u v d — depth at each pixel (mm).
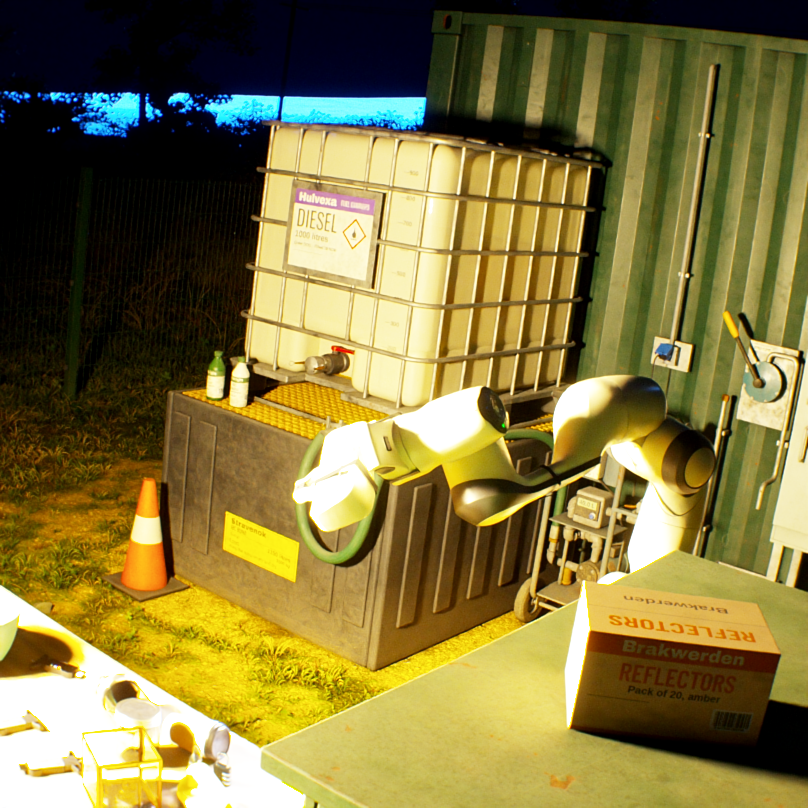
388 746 824
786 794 803
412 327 4088
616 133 4844
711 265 4654
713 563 1325
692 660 859
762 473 4611
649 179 4810
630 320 4948
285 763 781
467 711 895
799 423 3999
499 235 4302
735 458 4692
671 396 4865
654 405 1745
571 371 5159
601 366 5031
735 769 838
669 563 1308
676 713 870
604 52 4864
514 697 929
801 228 4378
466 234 4127
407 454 1525
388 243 4065
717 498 4776
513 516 4565
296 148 4340
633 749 859
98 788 1518
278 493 4241
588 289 5046
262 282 4524
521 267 4483
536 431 4544
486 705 909
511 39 5150
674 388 4852
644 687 868
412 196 4022
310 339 4481
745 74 4436
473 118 5291
